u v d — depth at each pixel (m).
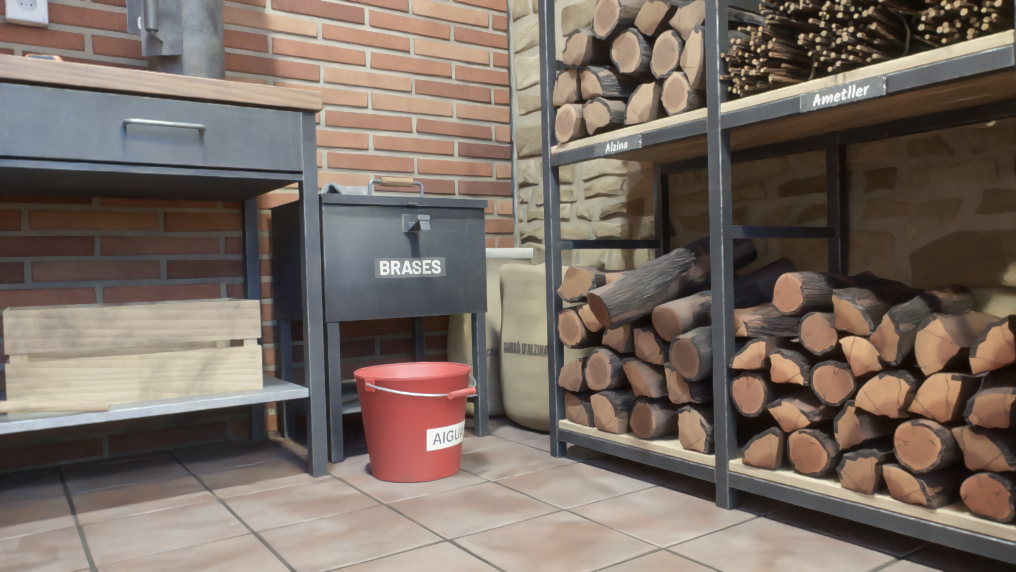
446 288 1.968
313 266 1.672
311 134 1.669
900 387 1.101
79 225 1.877
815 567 1.100
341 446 1.810
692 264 1.532
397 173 2.378
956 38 1.034
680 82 1.436
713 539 1.225
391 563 1.163
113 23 1.918
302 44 2.198
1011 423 0.988
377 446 1.622
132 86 1.448
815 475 1.237
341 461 1.811
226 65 2.076
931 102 1.310
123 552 1.245
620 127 1.623
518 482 1.590
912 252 1.500
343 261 1.807
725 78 1.349
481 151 2.549
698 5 1.415
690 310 1.466
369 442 1.647
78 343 1.496
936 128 1.405
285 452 1.926
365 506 1.455
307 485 1.613
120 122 1.441
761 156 1.719
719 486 1.383
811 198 1.684
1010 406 0.980
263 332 2.135
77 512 1.471
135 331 1.551
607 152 1.593
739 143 1.692
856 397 1.151
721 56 1.351
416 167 2.416
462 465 1.747
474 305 2.016
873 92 1.110
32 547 1.280
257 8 2.130
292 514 1.418
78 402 1.421
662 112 1.527
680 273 1.523
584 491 1.511
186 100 1.536
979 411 1.011
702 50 1.381
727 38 1.364
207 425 2.050
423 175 2.431
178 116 1.500
